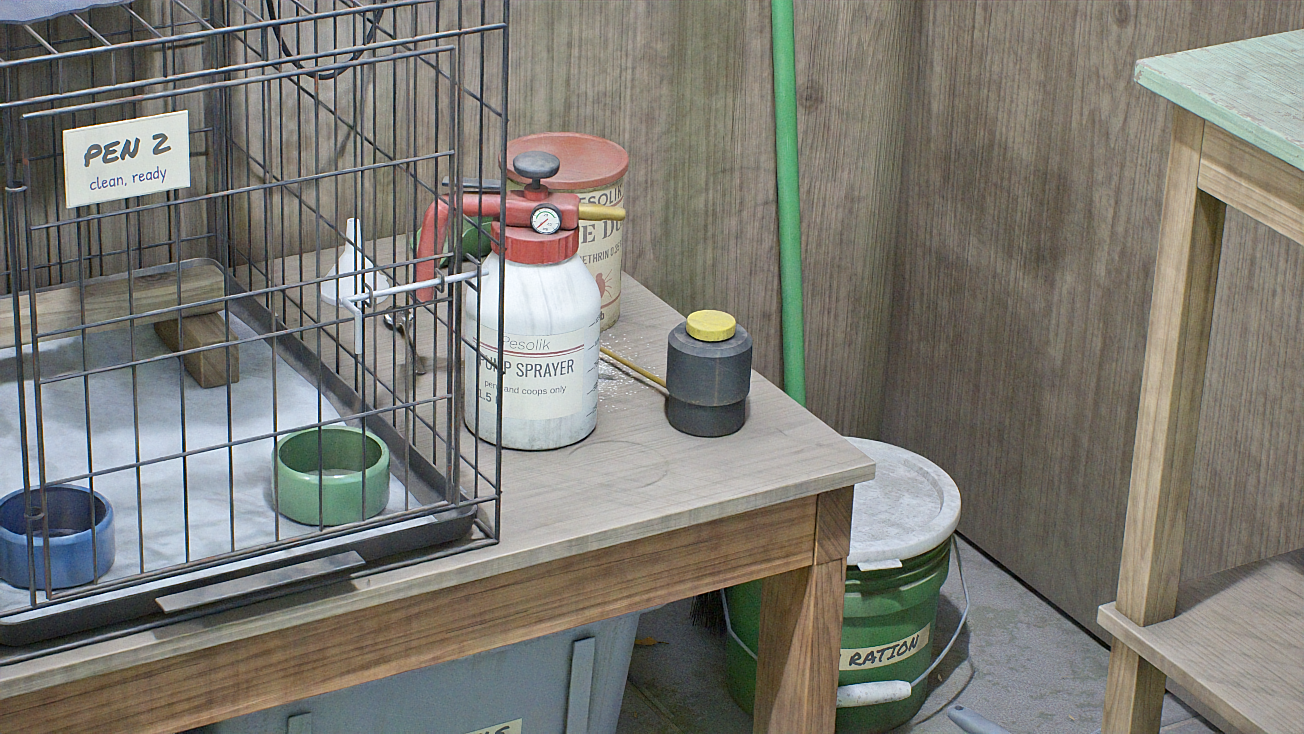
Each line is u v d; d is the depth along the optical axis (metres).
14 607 2.594
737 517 2.876
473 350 2.882
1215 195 2.517
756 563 2.911
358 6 2.466
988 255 3.536
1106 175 3.317
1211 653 2.684
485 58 3.304
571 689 3.057
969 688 3.412
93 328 2.939
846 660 3.261
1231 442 3.221
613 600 2.840
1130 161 3.276
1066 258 3.408
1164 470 2.652
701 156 3.501
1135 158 3.268
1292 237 2.445
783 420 2.975
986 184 3.512
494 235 2.853
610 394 3.011
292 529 2.729
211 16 3.084
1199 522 3.293
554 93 3.366
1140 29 3.219
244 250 3.248
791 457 2.909
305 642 2.681
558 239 2.833
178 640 2.587
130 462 2.829
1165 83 2.511
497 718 3.035
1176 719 3.375
